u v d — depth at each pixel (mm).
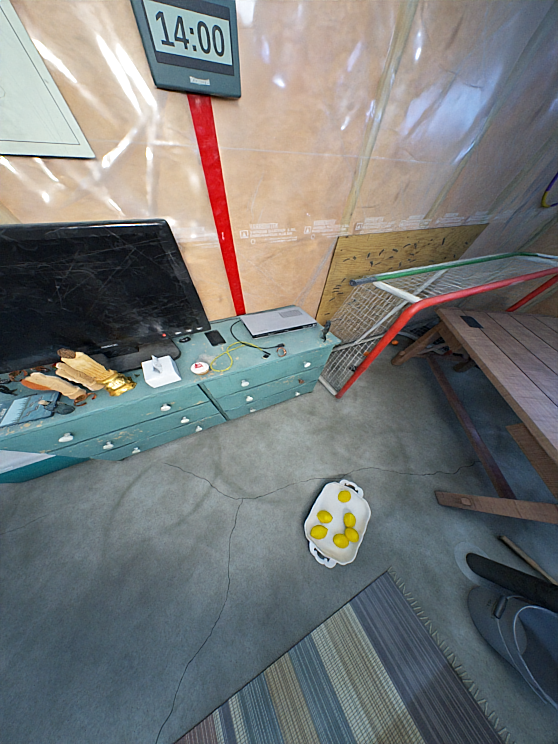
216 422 1254
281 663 705
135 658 710
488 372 896
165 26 393
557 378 856
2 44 355
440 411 1490
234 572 868
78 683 674
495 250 1733
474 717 639
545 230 1700
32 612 781
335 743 606
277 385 1137
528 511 725
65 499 1053
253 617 780
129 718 632
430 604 811
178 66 435
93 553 905
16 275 483
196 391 830
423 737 615
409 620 778
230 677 686
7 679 677
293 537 956
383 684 678
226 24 415
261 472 1164
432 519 1014
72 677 682
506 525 1001
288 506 1045
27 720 627
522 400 767
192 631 754
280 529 977
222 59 448
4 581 839
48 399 684
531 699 665
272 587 838
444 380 1477
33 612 781
